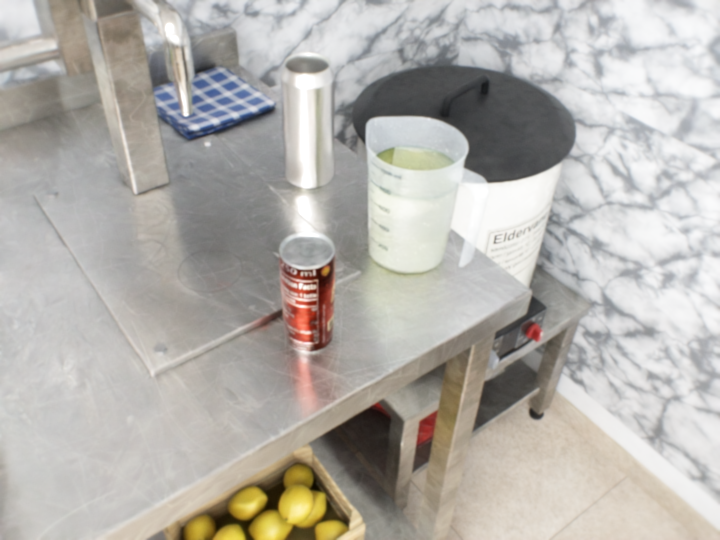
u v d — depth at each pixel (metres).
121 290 0.776
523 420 1.765
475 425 1.606
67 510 0.593
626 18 1.204
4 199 0.908
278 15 1.234
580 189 1.435
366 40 1.387
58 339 0.734
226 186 0.925
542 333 1.442
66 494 0.604
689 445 1.462
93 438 0.646
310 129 0.873
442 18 1.478
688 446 1.466
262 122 1.067
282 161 0.990
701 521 1.512
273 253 0.829
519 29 1.404
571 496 1.612
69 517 0.588
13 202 0.903
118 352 0.723
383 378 0.712
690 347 1.363
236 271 0.804
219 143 1.002
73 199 0.895
